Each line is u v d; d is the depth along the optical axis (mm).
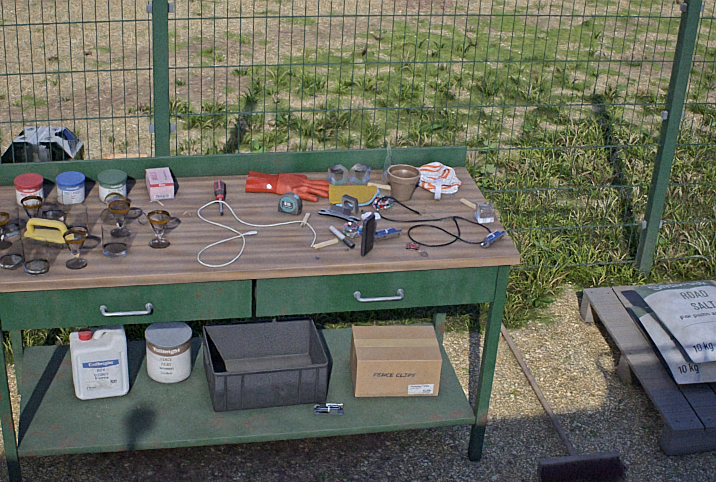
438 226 3817
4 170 3889
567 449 4151
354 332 4178
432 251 3671
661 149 5018
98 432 3851
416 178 3903
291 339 4264
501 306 3803
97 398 4013
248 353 4253
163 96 4445
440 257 3640
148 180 3888
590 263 5277
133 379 4123
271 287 3579
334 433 3950
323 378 4012
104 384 3984
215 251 3602
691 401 4282
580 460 4052
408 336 4173
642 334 4687
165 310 3549
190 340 4107
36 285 3403
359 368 4043
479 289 3732
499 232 3742
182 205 3854
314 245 3652
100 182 3822
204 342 4124
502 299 3790
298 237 3705
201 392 4080
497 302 3792
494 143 6316
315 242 3683
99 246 3592
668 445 4168
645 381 4385
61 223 3544
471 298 3744
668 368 4467
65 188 3785
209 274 3497
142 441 3826
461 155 4198
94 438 3822
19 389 4307
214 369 4197
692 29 4724
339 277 3607
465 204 3964
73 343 3930
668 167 5052
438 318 4504
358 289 3643
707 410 4235
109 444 3801
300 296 3616
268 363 4247
